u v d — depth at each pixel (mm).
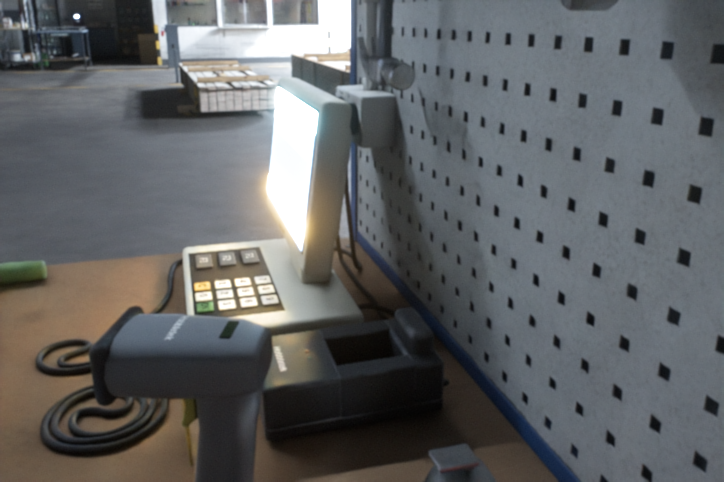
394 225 897
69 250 3688
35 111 8980
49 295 892
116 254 3624
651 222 402
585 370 527
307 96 743
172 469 550
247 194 4821
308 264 720
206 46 17107
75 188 5001
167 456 566
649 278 408
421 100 756
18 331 790
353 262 948
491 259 619
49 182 5182
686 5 359
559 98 485
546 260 524
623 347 477
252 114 8655
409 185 823
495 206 604
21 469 551
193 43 16998
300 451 572
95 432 588
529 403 573
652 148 395
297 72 11954
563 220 495
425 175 766
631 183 416
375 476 541
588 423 487
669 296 392
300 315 753
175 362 414
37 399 651
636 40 400
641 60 397
